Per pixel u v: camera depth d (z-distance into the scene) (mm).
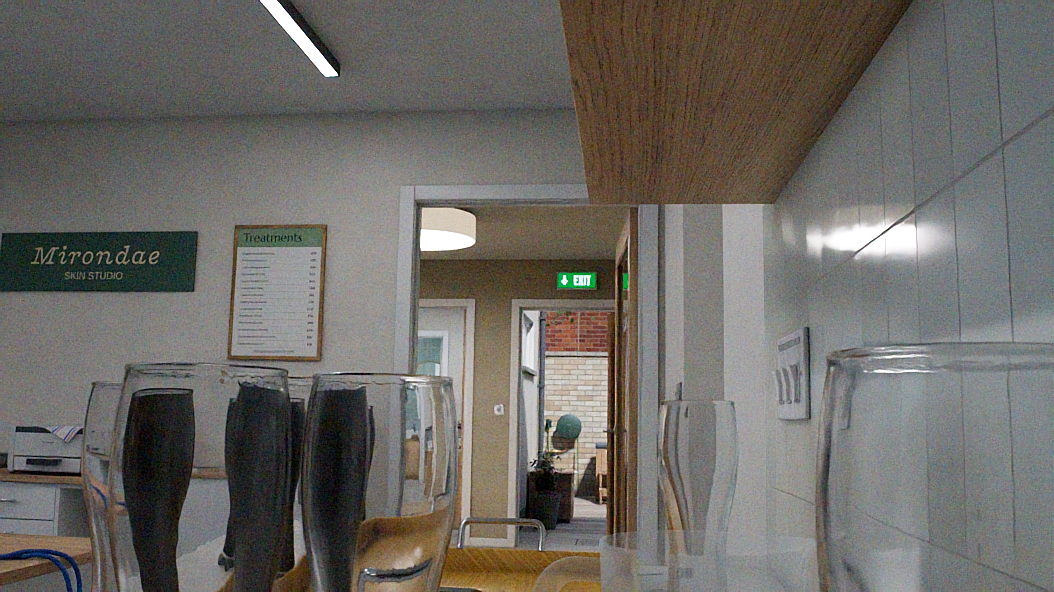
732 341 1528
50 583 1988
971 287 454
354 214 4167
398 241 4115
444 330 11024
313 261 4144
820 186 810
